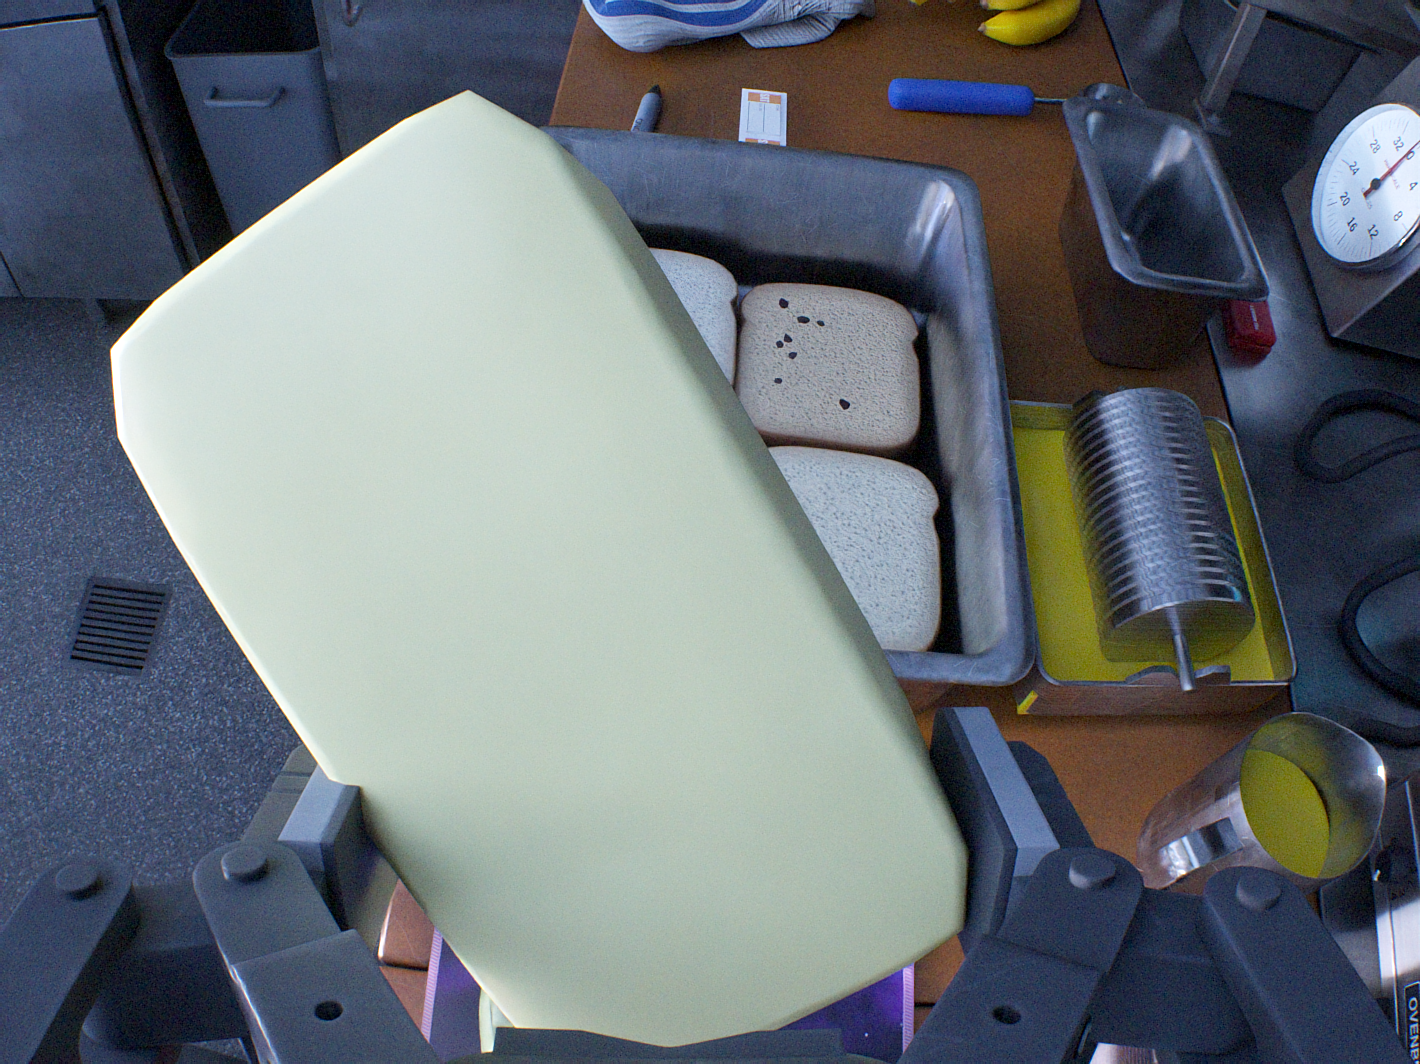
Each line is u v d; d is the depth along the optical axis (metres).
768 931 0.129
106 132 1.288
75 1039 0.084
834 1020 0.458
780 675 0.122
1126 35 0.911
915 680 0.445
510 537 0.120
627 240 0.131
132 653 1.429
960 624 0.516
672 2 0.792
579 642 0.122
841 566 0.532
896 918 0.128
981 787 0.130
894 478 0.563
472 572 0.121
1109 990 0.108
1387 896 0.470
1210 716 0.554
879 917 0.128
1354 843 0.430
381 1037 0.080
